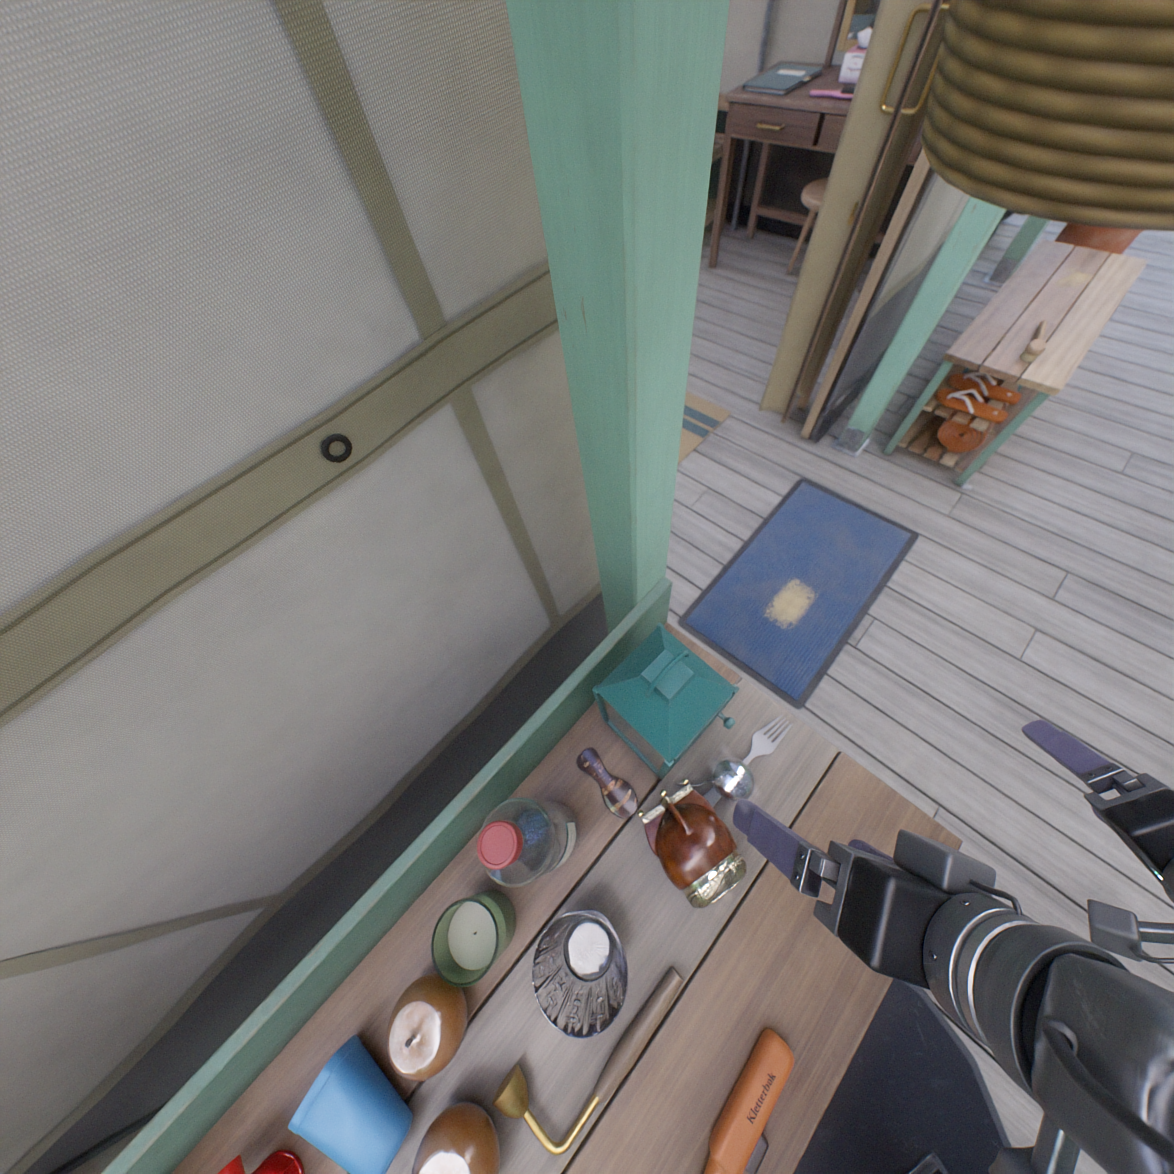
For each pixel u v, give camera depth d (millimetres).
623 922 492
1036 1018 174
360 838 885
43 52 191
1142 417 1778
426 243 354
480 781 461
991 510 1652
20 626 302
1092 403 1843
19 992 483
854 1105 804
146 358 270
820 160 2388
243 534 375
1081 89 116
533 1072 442
